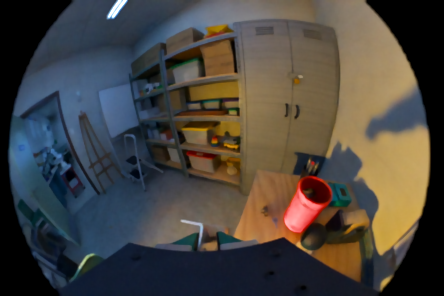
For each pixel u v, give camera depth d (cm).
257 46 60.8
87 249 54.7
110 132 147.1
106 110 131.2
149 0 41.3
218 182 169.6
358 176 32.2
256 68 70.9
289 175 54.6
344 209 28.9
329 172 67.2
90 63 80.6
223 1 62.7
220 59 85.3
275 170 107.5
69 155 316.3
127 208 128.8
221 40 77.3
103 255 60.0
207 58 89.1
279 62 61.3
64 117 69.9
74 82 67.8
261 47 60.2
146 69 111.9
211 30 70.9
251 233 33.3
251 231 33.9
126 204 134.9
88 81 93.3
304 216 25.5
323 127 68.5
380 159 17.1
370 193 20.6
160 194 154.5
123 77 157.1
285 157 96.5
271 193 46.9
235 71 88.8
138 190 161.5
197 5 72.5
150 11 64.0
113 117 146.8
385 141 13.9
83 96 94.8
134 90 170.9
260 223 36.0
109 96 128.8
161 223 114.0
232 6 65.4
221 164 179.1
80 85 81.5
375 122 19.5
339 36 23.1
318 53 43.1
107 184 166.0
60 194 88.4
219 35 67.3
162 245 6.2
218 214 123.9
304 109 70.4
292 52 52.7
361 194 26.9
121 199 142.5
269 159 104.8
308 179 30.3
